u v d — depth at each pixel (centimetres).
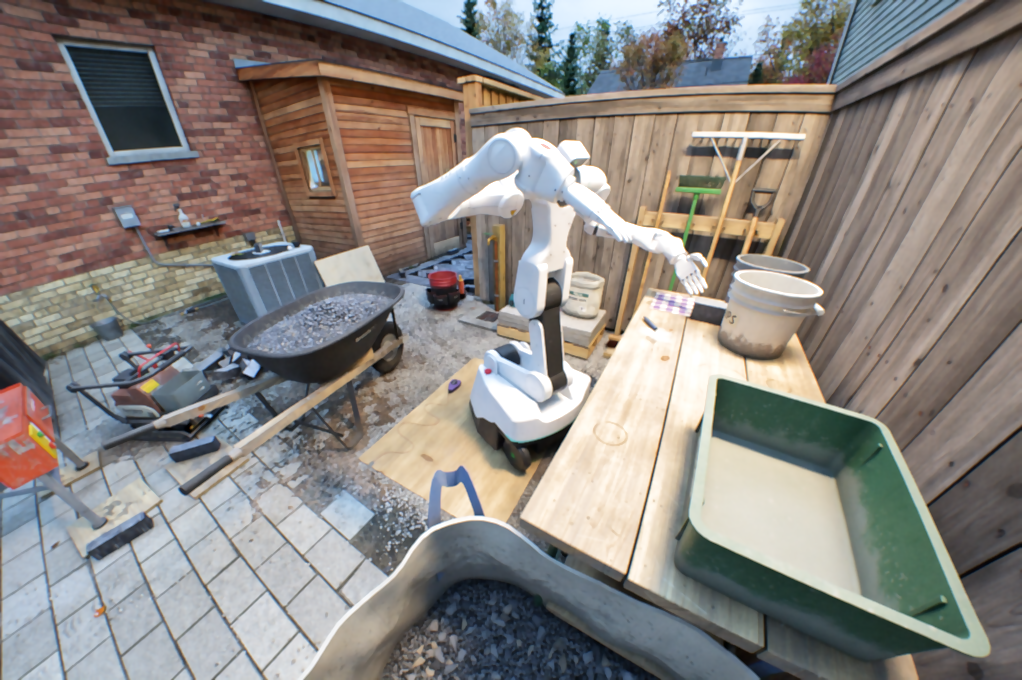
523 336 269.1
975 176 52.9
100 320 302.3
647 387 89.1
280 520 138.5
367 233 399.1
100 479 154.9
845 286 98.2
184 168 330.6
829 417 58.3
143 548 124.4
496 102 284.3
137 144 354.3
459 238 557.2
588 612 76.0
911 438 55.4
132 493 145.9
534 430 144.0
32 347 263.8
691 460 66.8
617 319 259.8
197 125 327.2
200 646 96.6
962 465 43.1
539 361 141.6
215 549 125.8
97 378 241.2
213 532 132.5
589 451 70.0
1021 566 31.4
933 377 54.1
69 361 268.0
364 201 381.6
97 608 103.1
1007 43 51.0
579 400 156.5
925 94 72.9
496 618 87.9
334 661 56.9
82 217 271.8
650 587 46.5
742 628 41.0
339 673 60.5
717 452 67.6
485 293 339.6
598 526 55.3
